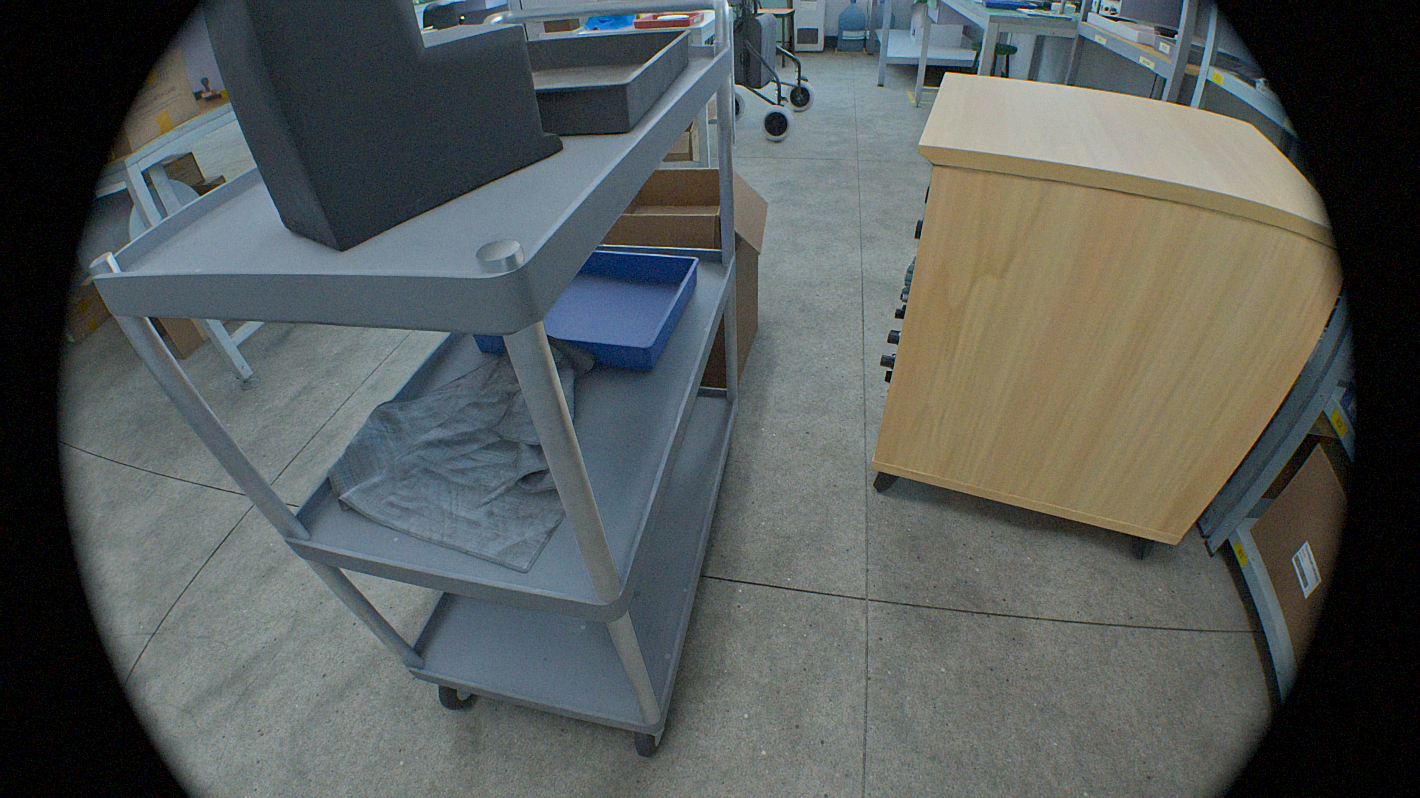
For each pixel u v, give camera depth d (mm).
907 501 1242
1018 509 1206
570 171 479
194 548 1223
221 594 1127
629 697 814
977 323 889
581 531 454
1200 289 710
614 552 598
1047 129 805
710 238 1226
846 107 3737
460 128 429
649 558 994
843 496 1263
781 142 3190
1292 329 676
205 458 1462
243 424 1566
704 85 676
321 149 348
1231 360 747
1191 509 931
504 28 424
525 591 543
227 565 1186
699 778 854
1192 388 800
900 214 2374
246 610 1098
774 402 1513
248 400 1653
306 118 332
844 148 3065
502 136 464
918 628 1021
